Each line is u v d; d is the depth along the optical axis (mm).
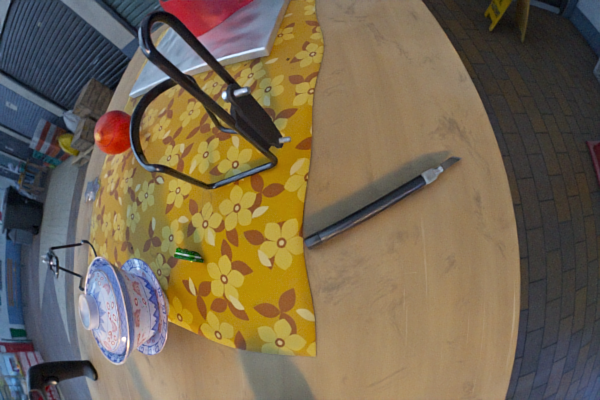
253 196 194
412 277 141
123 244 241
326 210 173
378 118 179
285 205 183
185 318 184
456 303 125
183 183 227
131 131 127
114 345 115
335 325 148
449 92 165
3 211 1779
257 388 148
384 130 175
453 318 123
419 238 147
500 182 135
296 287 163
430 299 133
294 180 186
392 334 134
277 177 191
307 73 214
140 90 314
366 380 128
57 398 1453
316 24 235
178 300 191
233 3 269
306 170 185
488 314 114
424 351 123
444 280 133
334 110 194
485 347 107
